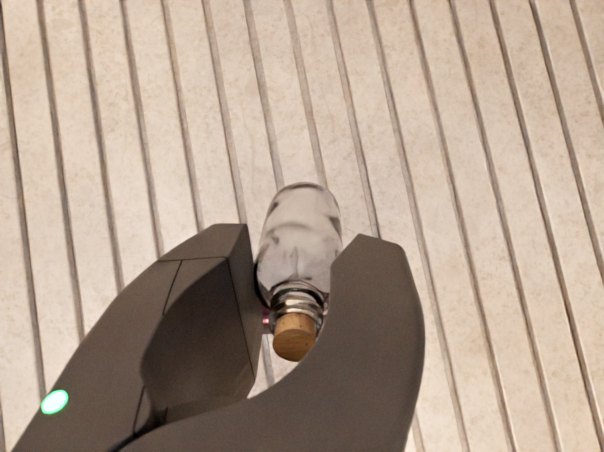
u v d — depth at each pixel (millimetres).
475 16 495
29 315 452
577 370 452
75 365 88
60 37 486
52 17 489
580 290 461
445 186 472
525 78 487
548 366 452
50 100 483
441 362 451
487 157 489
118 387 83
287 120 478
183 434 75
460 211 474
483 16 495
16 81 480
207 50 486
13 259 457
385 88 496
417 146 477
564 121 487
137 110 485
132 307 101
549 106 484
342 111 480
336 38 503
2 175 467
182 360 111
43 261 457
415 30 505
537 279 462
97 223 463
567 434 444
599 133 481
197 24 490
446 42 491
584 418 446
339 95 482
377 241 132
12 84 479
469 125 480
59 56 483
